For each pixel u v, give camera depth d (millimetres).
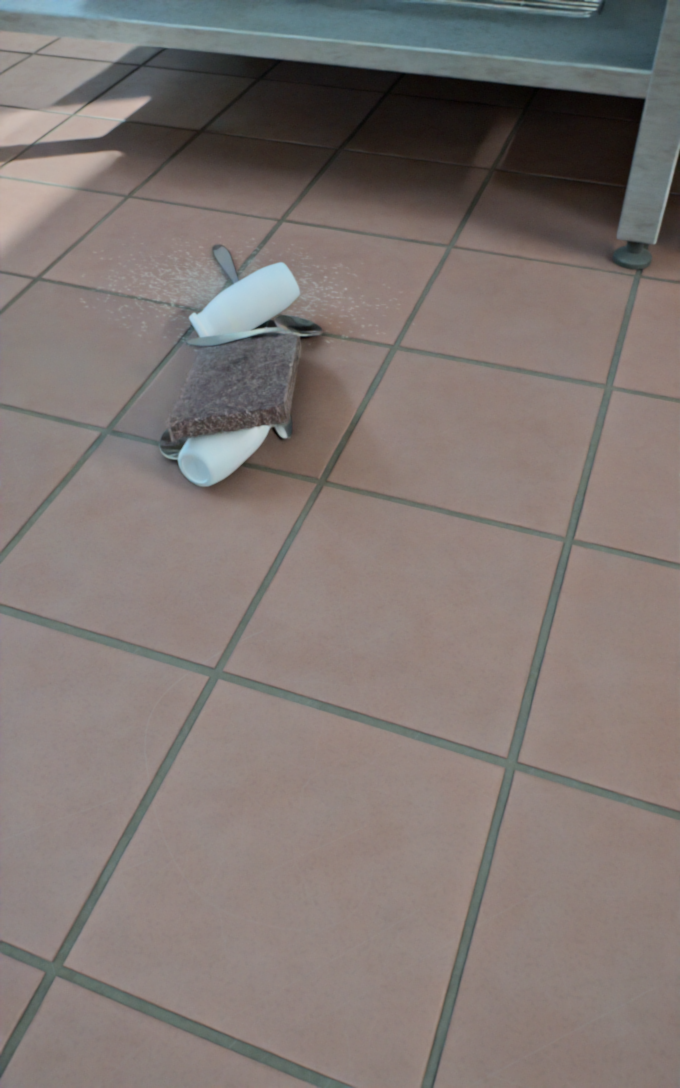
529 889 504
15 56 1463
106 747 574
